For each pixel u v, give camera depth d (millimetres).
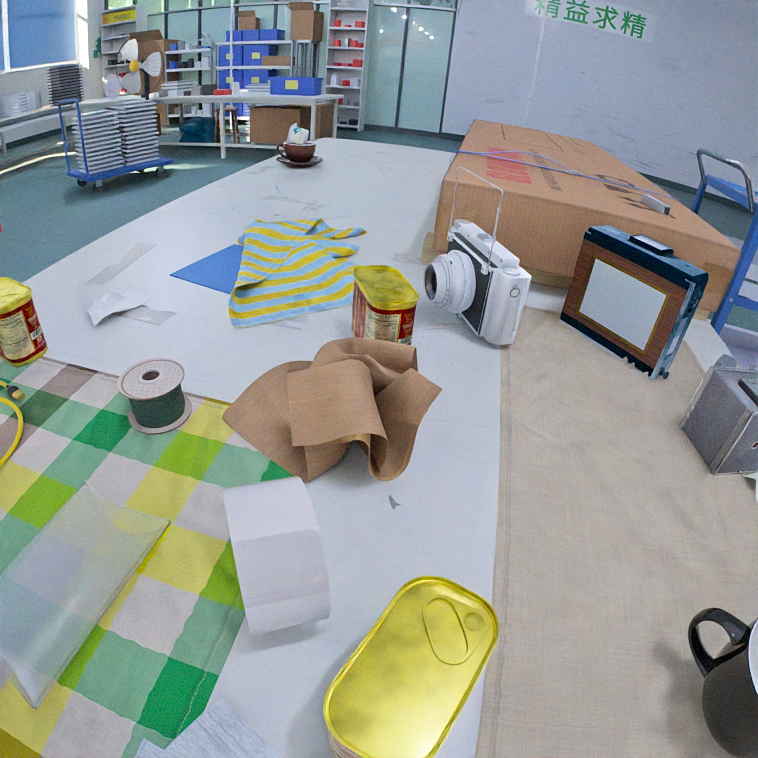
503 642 289
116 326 565
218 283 677
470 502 391
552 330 653
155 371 421
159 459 393
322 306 644
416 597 233
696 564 343
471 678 198
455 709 186
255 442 421
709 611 246
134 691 233
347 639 285
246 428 433
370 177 1330
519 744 232
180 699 236
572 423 487
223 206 1005
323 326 603
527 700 256
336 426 370
